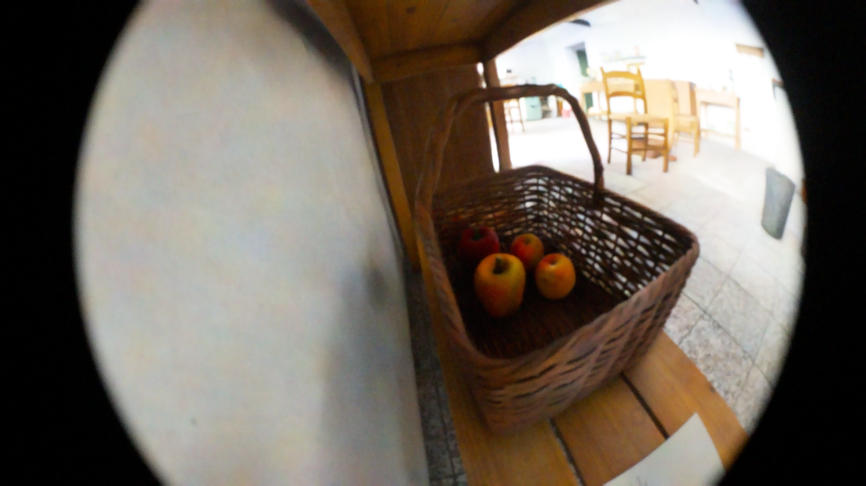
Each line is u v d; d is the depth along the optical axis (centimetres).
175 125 5.5
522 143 294.1
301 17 22.6
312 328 16.4
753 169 76.2
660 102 258.4
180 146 6.1
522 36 43.5
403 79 77.9
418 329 63.6
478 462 18.2
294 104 20.8
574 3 24.7
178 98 5.4
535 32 38.5
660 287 13.2
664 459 8.6
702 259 47.3
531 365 12.3
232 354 7.5
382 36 45.9
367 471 13.9
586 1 22.1
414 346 58.3
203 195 7.9
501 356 29.8
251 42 11.7
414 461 25.8
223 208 9.4
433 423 38.5
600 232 34.2
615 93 129.7
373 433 18.9
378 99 65.4
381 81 64.6
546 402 17.3
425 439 35.5
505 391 14.1
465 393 27.0
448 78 80.3
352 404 17.8
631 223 26.7
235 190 10.7
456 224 52.9
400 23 41.0
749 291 24.5
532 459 16.9
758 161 83.4
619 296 30.1
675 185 98.0
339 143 37.6
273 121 16.2
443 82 80.6
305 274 17.9
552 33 507.5
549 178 47.5
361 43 43.4
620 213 28.5
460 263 54.5
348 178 39.6
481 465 17.8
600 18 330.7
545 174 48.0
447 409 41.0
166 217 5.2
